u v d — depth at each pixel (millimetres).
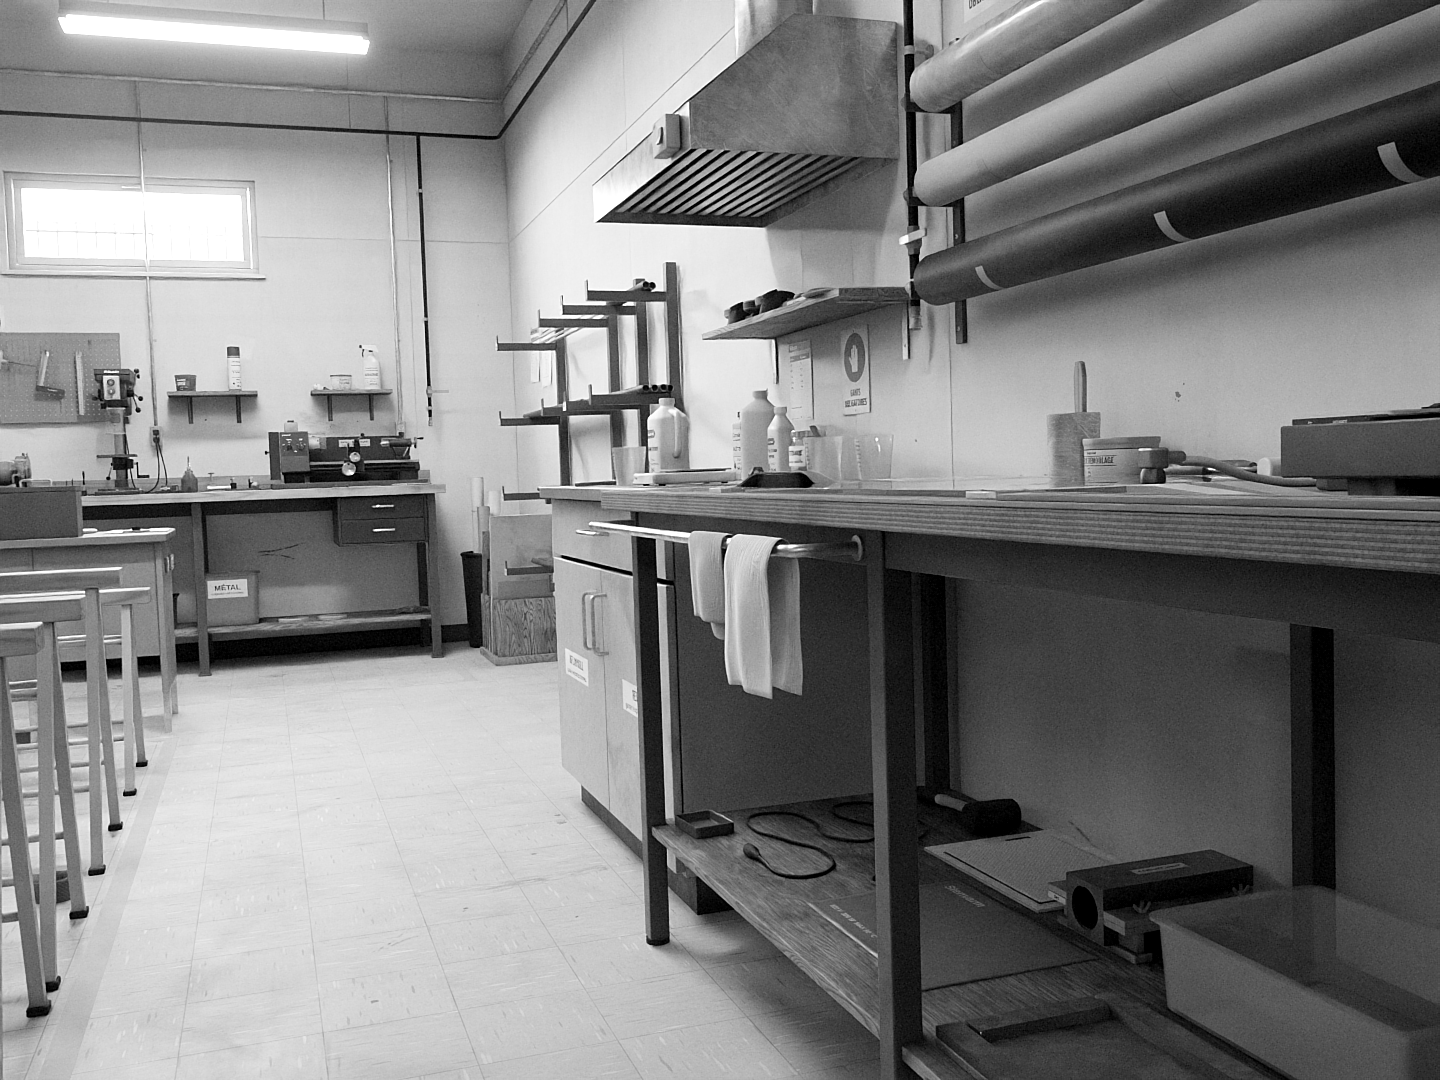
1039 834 2378
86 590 3290
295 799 3826
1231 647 1991
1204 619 2046
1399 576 832
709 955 2495
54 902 2467
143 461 6778
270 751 4520
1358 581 863
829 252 3301
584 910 2775
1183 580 1028
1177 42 1852
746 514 1792
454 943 2604
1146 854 2211
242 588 6544
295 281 6992
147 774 4223
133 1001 2364
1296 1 1621
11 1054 2159
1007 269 2275
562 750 3676
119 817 3549
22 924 2257
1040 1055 1484
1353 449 862
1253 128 1896
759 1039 2122
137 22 5379
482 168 7297
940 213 2763
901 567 1482
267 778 4109
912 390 2919
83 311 6659
